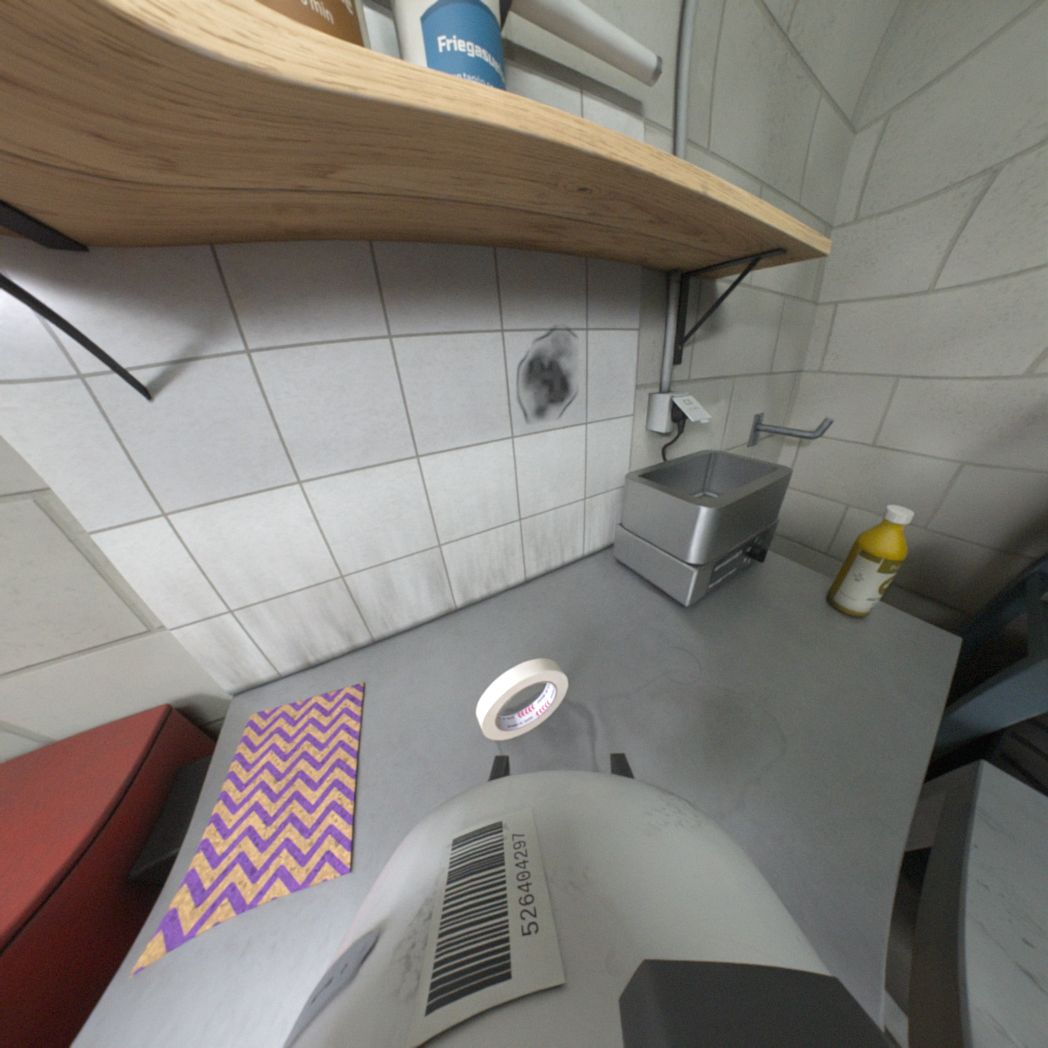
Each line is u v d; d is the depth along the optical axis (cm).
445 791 28.8
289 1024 16.0
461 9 15.8
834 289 70.9
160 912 20.2
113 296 20.9
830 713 30.3
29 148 12.8
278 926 19.4
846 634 39.4
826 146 54.3
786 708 32.0
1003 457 52.4
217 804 26.7
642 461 62.8
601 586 56.1
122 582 28.9
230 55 10.1
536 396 44.6
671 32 32.5
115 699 32.2
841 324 72.2
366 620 45.4
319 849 23.8
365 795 28.5
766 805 24.1
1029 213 45.4
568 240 33.5
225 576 33.7
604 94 32.3
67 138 12.4
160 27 9.4
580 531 60.8
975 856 21.4
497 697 28.3
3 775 25.9
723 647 41.2
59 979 19.4
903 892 56.5
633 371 51.5
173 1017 16.8
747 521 46.5
